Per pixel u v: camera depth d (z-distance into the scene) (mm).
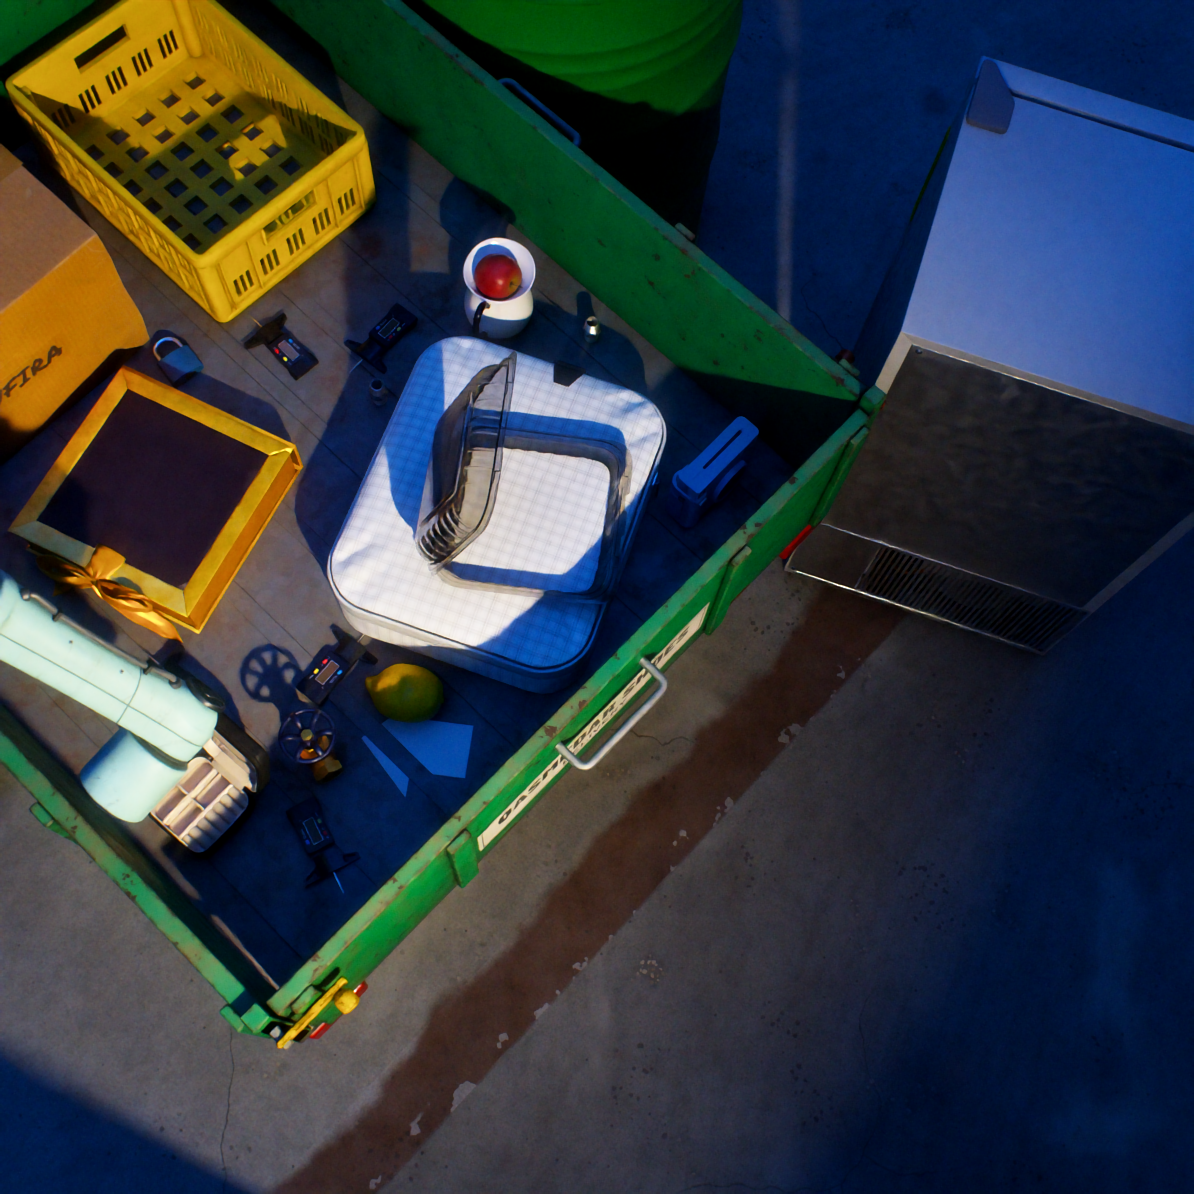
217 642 1816
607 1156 2150
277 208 1866
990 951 2302
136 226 1923
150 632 1811
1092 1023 2274
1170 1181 2197
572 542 1757
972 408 1821
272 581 1851
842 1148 2179
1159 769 2434
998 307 1737
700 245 2744
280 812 1745
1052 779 2414
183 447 1833
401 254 2041
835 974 2271
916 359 1760
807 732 2411
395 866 1732
